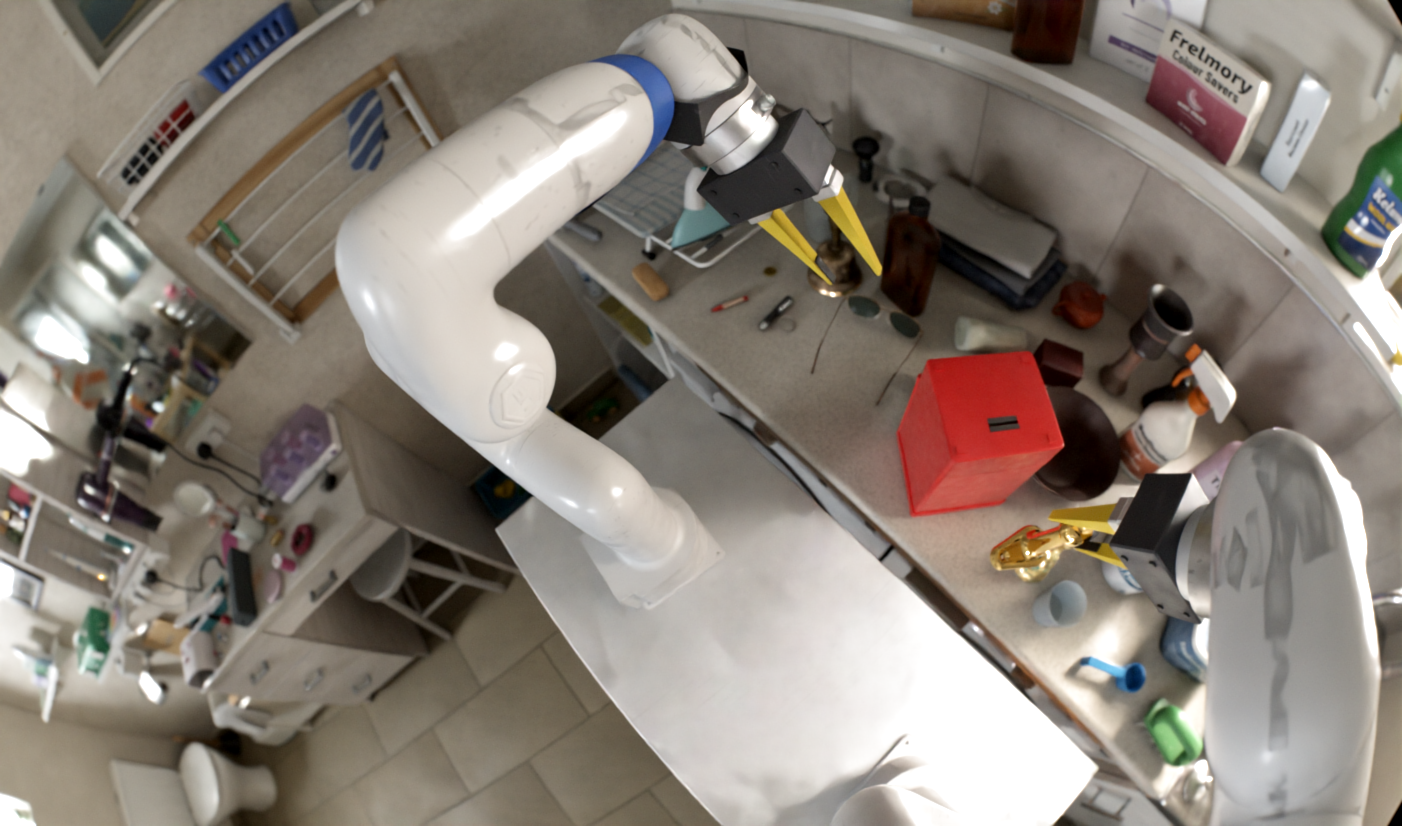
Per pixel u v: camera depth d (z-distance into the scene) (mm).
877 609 553
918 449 547
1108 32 314
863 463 648
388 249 166
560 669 1428
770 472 673
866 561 585
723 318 818
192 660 731
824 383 719
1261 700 56
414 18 672
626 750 1262
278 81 568
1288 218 194
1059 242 688
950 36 404
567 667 1427
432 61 769
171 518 860
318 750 1364
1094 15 315
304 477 964
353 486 955
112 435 540
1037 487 568
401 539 1267
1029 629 485
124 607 669
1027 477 478
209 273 689
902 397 680
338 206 843
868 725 485
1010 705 447
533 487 434
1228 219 359
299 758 1348
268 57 441
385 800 1240
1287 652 55
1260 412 440
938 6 419
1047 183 630
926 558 567
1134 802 367
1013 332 640
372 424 1272
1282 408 389
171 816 727
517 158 194
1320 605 51
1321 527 63
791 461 883
